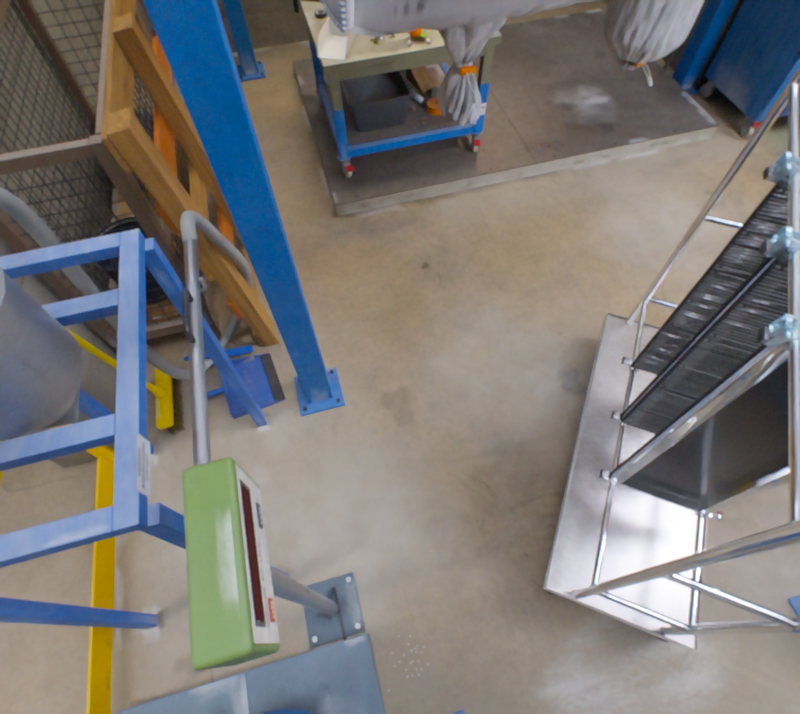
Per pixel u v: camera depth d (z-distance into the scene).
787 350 0.788
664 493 1.414
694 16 2.060
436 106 2.528
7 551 0.720
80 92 2.231
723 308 1.054
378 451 1.858
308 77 3.006
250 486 0.721
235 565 0.591
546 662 1.502
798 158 0.959
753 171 2.604
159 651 1.539
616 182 2.584
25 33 1.897
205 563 0.593
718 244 2.349
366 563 1.657
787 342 0.781
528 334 2.111
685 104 2.784
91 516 0.743
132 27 1.441
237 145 0.954
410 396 1.973
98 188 2.309
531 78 2.948
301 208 2.537
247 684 1.416
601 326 2.124
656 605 1.431
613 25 2.145
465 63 1.677
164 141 1.608
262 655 0.633
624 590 1.452
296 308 1.425
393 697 1.465
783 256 0.878
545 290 2.230
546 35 3.193
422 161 2.583
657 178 2.593
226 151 0.959
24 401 0.775
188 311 1.095
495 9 1.175
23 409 0.782
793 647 1.508
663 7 1.990
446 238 2.407
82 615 1.218
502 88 2.902
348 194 2.467
